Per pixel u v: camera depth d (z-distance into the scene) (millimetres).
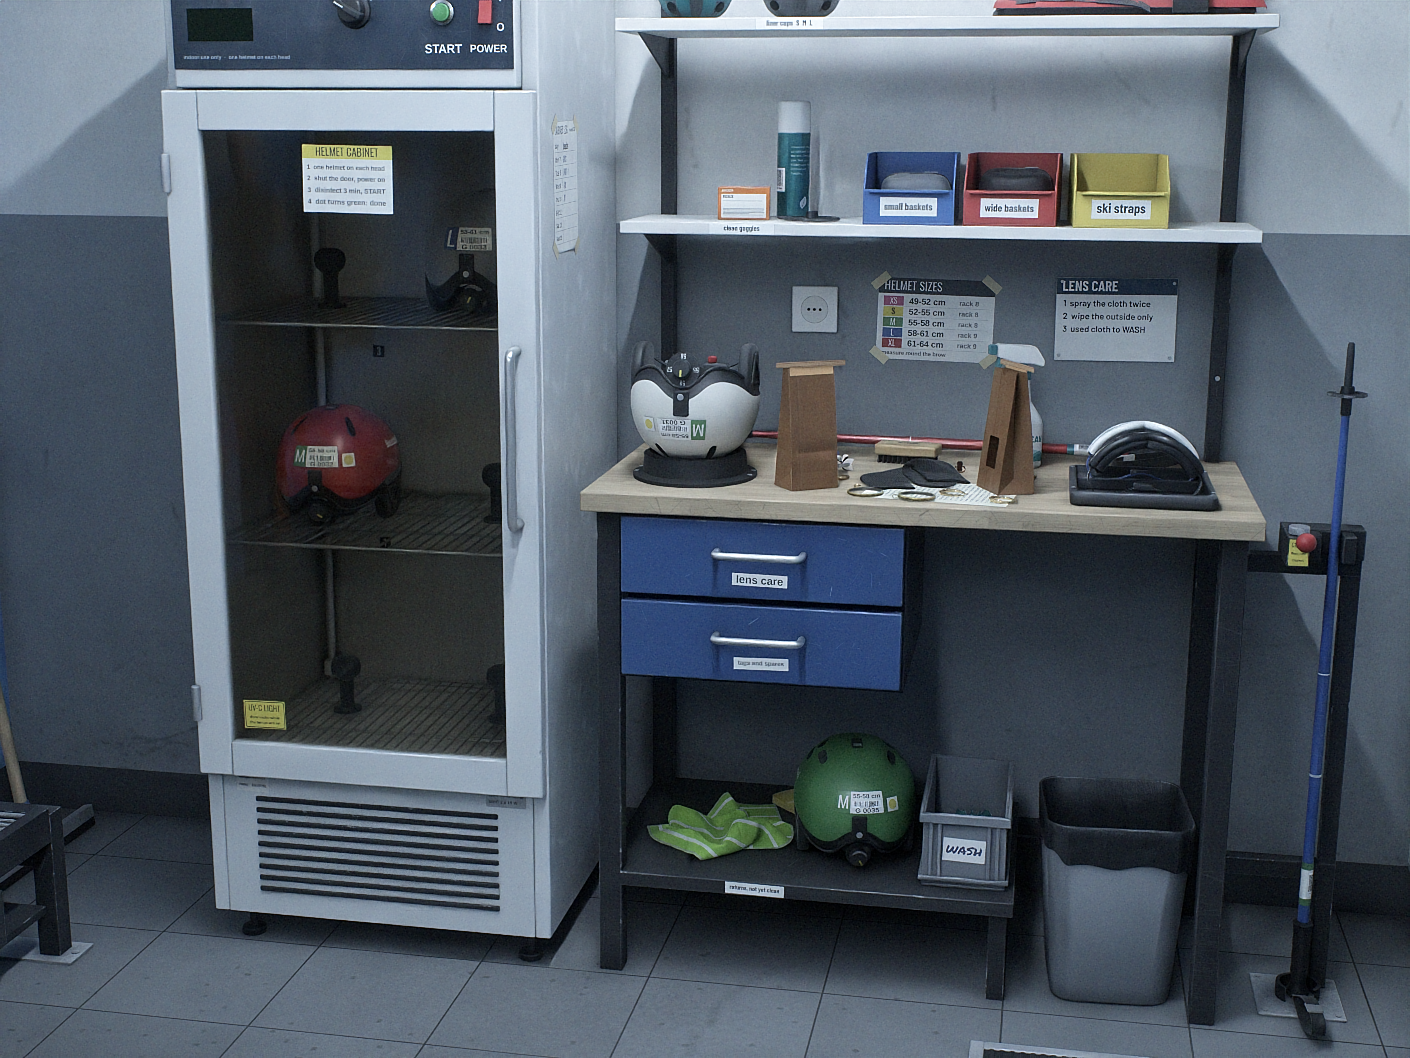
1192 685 3293
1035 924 3349
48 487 3736
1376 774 3341
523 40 2817
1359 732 3331
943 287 3301
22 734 3875
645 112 3336
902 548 2883
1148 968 3017
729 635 2969
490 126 2823
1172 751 3405
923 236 3005
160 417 3654
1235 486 3020
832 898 3054
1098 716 3418
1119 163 3139
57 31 3520
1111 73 3167
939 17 2897
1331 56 3093
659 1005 3037
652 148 3348
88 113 3544
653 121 3337
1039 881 3510
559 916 3196
